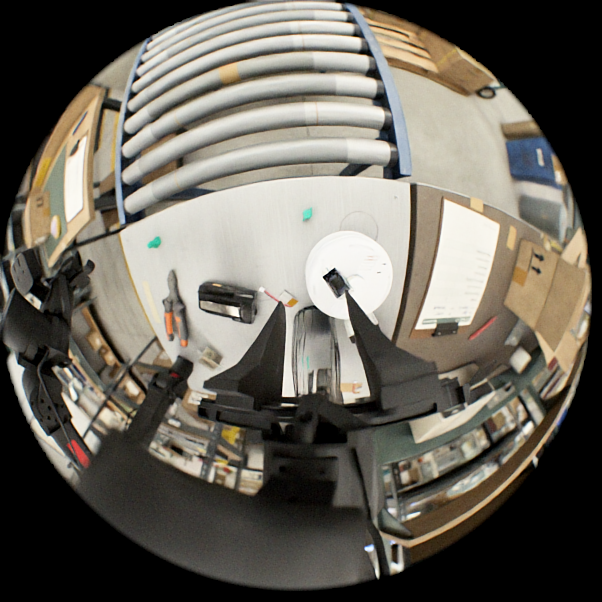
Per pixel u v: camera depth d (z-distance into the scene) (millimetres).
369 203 242
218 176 243
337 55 100
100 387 1230
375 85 132
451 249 251
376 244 228
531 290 177
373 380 83
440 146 687
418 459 1377
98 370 1598
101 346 1720
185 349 414
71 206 218
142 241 281
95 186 603
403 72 391
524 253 193
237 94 157
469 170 708
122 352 1988
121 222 266
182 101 161
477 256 247
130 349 1889
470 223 220
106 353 1643
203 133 191
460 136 580
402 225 251
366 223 257
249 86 147
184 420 2973
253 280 313
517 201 642
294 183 236
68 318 96
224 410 95
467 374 373
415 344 364
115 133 583
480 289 280
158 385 314
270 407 91
